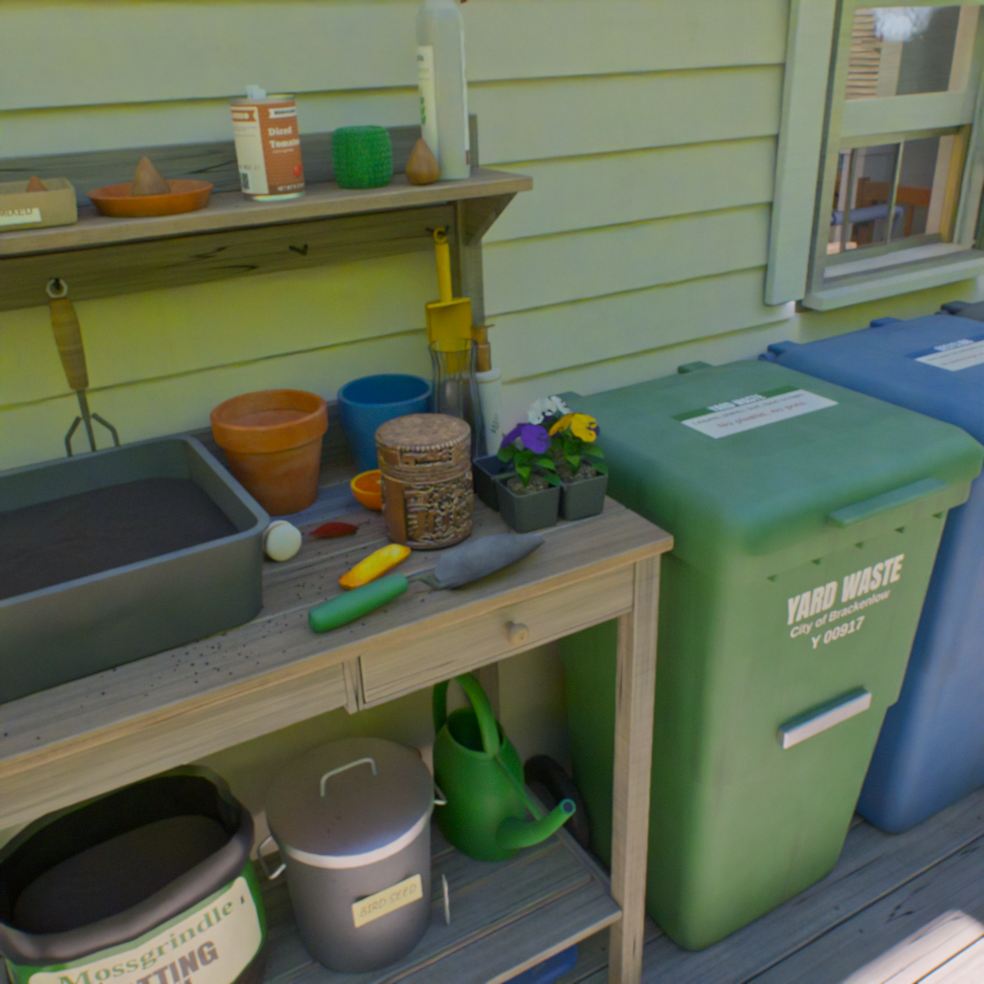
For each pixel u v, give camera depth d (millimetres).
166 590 958
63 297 1126
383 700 1070
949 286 2098
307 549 1183
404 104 1342
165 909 1133
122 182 1159
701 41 1544
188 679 948
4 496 1141
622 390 1540
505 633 1124
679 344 1764
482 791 1491
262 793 1645
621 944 1488
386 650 1044
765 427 1345
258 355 1357
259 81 1229
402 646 1053
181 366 1309
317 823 1285
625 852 1403
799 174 1718
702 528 1192
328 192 1189
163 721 917
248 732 994
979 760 1859
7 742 870
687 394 1478
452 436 1131
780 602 1268
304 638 1006
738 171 1681
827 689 1420
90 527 1069
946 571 1521
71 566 994
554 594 1141
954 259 2025
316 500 1310
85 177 1137
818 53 1640
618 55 1476
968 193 2111
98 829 1294
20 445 1246
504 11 1367
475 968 1372
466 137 1230
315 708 1027
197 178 1200
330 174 1282
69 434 1186
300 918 1366
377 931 1334
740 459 1249
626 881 1425
